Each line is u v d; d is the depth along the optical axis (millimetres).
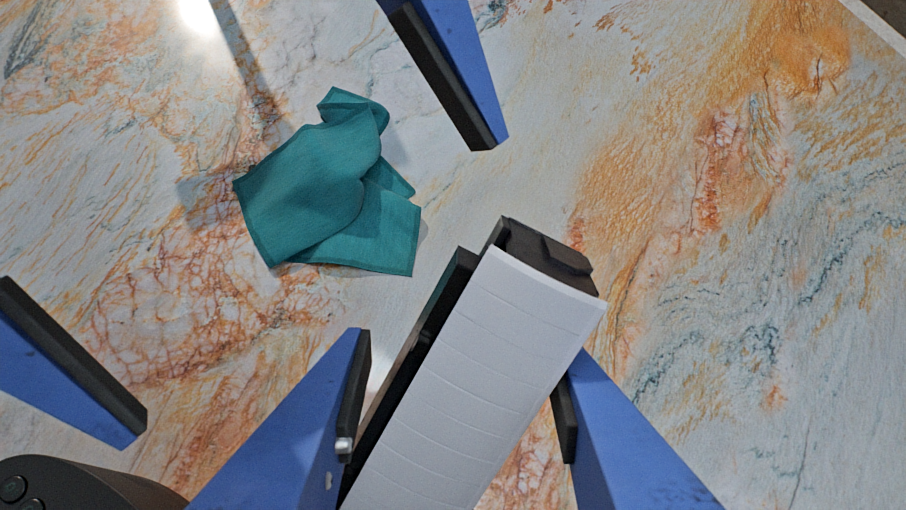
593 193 477
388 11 122
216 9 535
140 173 461
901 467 401
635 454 93
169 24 525
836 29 570
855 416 414
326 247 437
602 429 99
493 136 123
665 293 444
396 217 450
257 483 86
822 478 395
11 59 499
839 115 526
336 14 541
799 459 399
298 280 432
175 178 461
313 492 91
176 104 490
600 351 423
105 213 445
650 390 413
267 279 431
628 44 546
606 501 87
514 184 476
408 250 445
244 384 399
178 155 470
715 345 430
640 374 417
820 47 559
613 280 446
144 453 377
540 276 107
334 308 425
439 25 112
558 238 458
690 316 438
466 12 114
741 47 553
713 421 407
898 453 405
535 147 493
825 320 443
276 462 91
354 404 115
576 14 558
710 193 484
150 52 511
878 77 547
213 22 529
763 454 399
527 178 479
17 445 375
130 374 397
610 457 92
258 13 536
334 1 547
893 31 577
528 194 473
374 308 426
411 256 444
